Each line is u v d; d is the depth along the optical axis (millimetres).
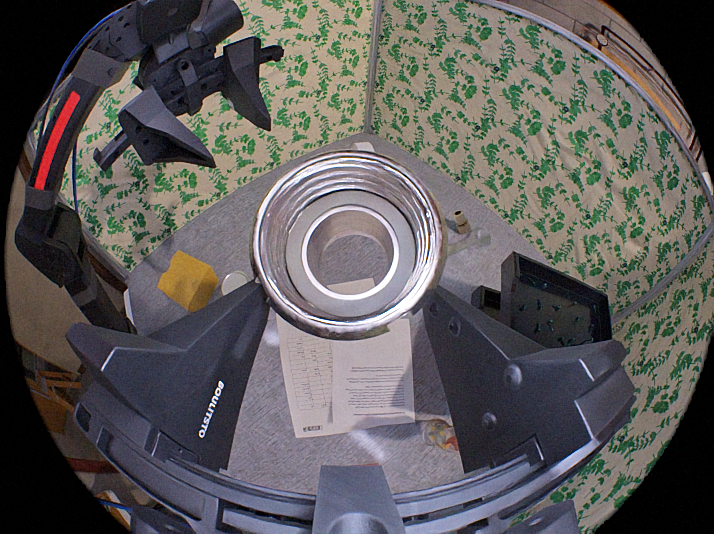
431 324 87
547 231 510
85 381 577
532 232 558
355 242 544
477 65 375
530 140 410
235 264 494
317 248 121
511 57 290
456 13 281
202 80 96
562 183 399
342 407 353
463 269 522
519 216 570
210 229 545
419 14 345
